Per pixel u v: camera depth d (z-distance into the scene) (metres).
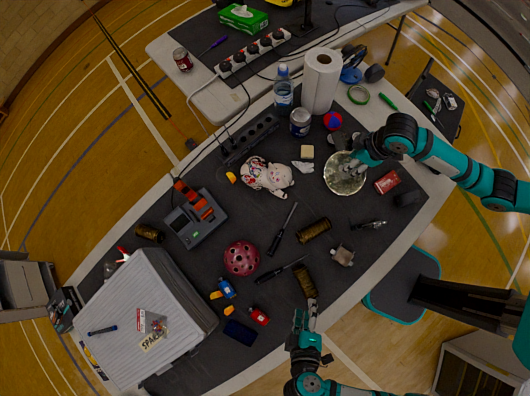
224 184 0.747
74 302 0.658
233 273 0.655
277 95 0.672
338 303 0.646
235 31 0.909
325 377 1.204
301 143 0.759
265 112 0.793
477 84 1.597
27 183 1.729
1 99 1.961
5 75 1.759
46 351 1.294
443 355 1.092
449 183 0.696
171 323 0.521
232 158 0.720
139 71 1.852
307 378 0.343
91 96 1.862
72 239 1.531
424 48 1.713
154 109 1.718
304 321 0.541
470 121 1.512
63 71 2.093
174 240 0.719
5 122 2.132
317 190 0.722
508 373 0.475
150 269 0.554
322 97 0.672
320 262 0.674
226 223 0.719
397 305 1.046
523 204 0.292
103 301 0.541
